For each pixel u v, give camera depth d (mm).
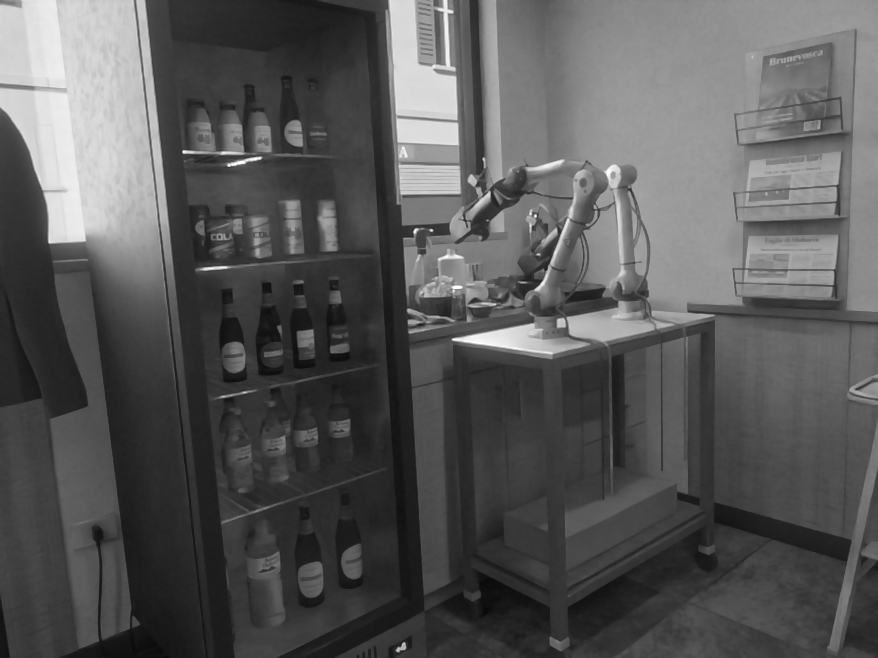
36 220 1450
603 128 2838
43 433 1824
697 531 2619
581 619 2085
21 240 1432
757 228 2413
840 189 2201
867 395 1636
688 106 2553
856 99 2145
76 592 1914
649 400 2847
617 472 2387
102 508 1943
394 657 1861
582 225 1844
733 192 2372
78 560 1911
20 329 1456
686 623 2037
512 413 2268
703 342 2214
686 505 2331
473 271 2631
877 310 2179
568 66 2925
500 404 2227
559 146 3016
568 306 2395
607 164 2846
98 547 1916
